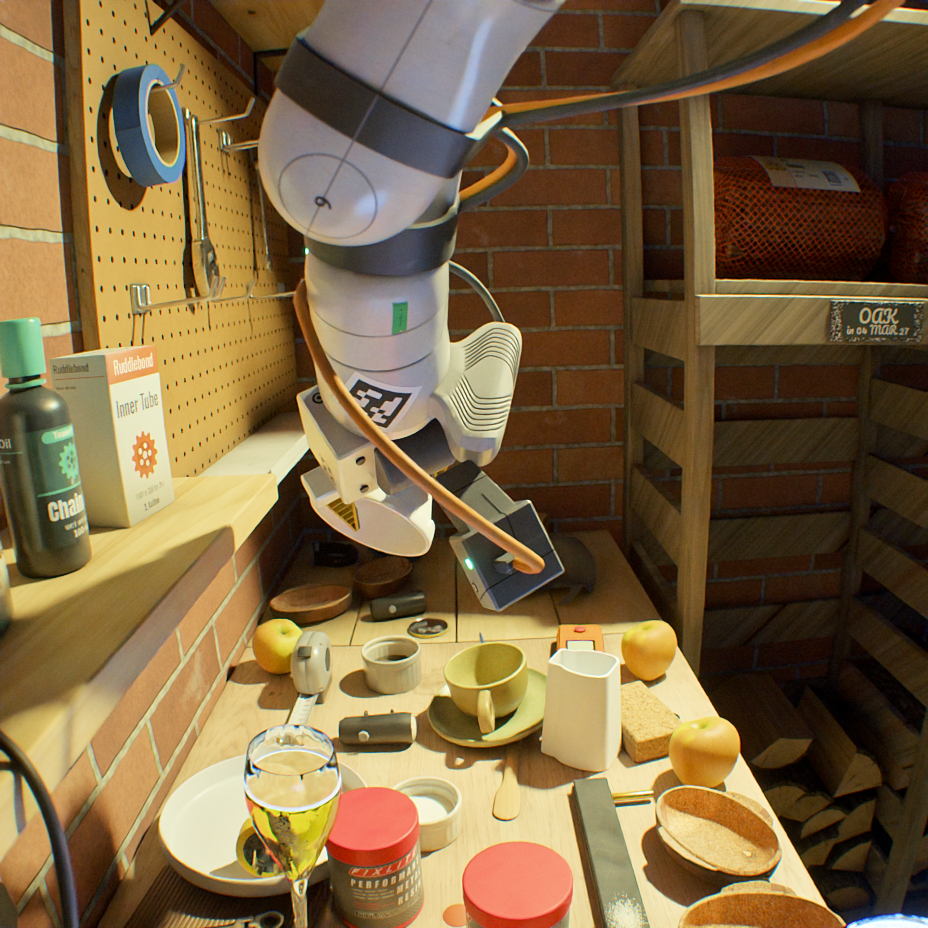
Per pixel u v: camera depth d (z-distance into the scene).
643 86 1.224
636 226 1.266
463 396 0.395
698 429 0.967
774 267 1.073
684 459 1.013
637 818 0.635
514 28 0.208
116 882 0.557
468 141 0.238
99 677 0.269
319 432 0.420
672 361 1.350
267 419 1.116
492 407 0.391
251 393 1.031
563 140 1.277
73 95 0.531
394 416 0.392
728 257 1.064
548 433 1.407
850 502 1.430
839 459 1.399
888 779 1.268
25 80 0.471
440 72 0.215
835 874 1.309
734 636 1.488
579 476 1.427
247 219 1.019
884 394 1.286
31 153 0.488
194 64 0.775
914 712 1.282
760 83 1.163
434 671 0.931
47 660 0.277
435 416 0.407
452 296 1.344
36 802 0.213
